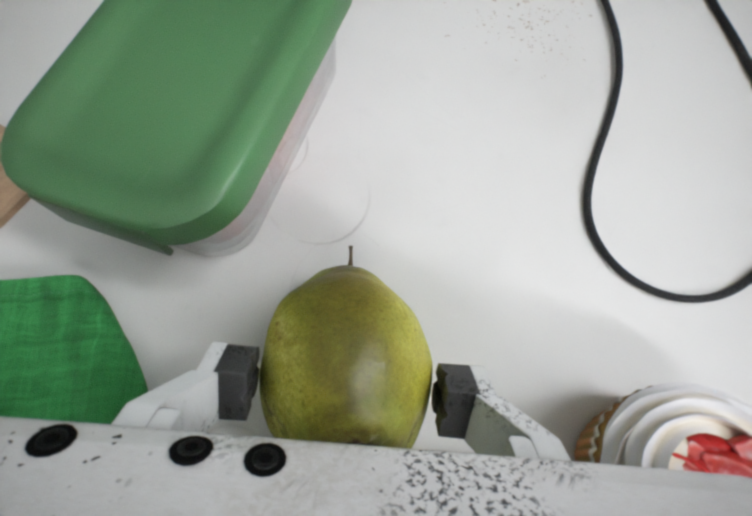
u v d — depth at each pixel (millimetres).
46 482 77
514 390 185
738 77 242
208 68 177
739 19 258
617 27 253
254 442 91
